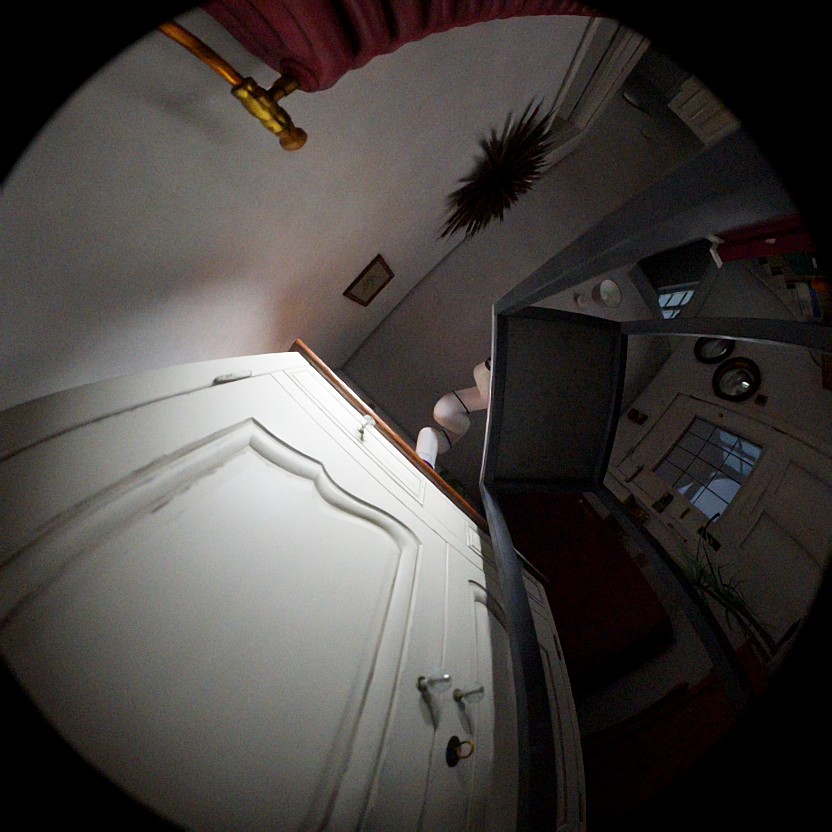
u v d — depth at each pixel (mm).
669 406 1232
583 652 562
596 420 512
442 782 74
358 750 93
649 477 1118
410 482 507
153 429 180
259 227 401
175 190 187
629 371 1603
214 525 180
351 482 374
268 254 494
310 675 136
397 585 292
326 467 356
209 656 98
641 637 415
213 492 202
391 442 583
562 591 903
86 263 136
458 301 1752
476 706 181
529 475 579
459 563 415
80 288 150
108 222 128
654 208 54
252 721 76
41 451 66
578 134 772
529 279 269
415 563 344
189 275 350
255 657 121
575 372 495
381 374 2003
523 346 505
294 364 504
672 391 1246
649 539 299
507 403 545
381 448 521
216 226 313
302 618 176
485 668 250
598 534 962
